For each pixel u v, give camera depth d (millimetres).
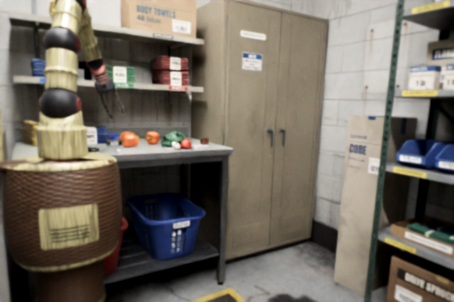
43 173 968
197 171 2452
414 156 1565
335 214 2563
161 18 1975
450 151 1546
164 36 1984
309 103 2503
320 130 2641
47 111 1084
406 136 1917
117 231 1165
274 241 2537
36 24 1650
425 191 1953
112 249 1160
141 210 2317
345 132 2433
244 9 2069
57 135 1080
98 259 1102
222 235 2025
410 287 1641
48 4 1894
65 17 1157
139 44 2203
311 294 2014
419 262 1653
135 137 1811
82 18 1319
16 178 972
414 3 1950
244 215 2335
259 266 2340
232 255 2338
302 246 2697
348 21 2351
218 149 1876
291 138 2460
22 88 1895
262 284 2108
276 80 2296
